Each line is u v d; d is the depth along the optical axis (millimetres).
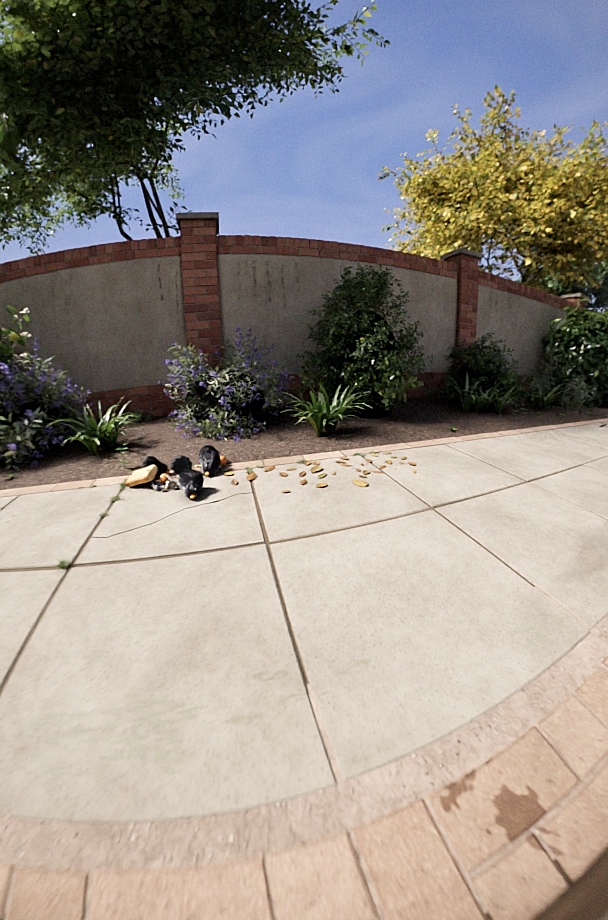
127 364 2452
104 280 2126
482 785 218
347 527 862
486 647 423
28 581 576
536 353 3792
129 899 105
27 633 432
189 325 2441
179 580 640
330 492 1083
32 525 830
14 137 1500
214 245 2241
